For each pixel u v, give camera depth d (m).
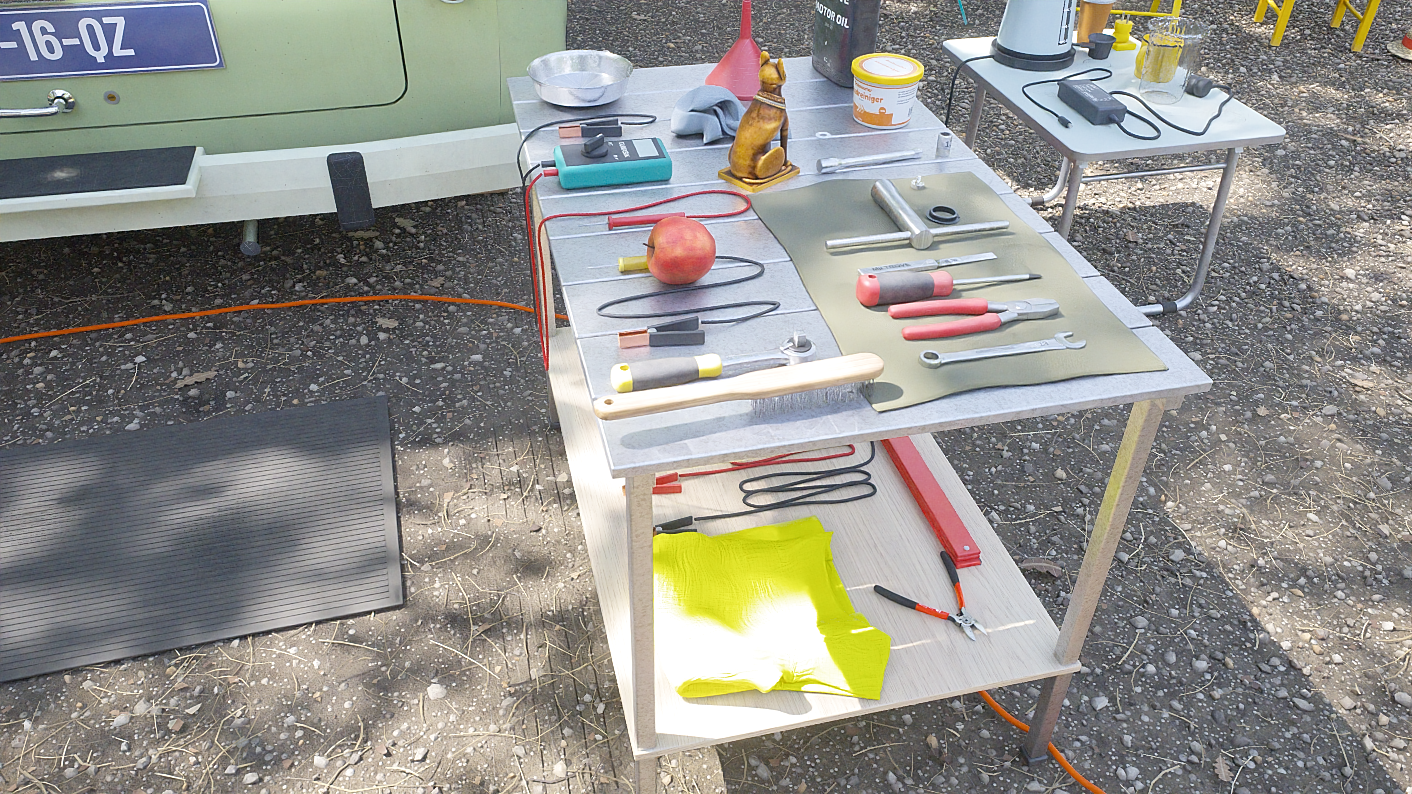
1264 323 2.310
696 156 1.403
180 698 1.488
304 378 2.083
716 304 1.115
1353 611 1.660
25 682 1.505
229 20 1.761
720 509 1.509
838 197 1.308
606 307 1.106
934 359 1.037
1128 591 1.684
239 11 1.757
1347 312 2.354
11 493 1.792
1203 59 3.618
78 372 2.087
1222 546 1.762
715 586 1.341
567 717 1.472
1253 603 1.668
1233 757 1.445
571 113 1.508
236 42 1.784
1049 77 2.269
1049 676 1.299
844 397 0.982
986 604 1.377
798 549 1.405
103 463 1.854
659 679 1.273
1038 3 2.234
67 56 1.728
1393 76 3.513
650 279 1.153
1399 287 2.444
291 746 1.431
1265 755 1.451
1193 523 1.809
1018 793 1.396
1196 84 2.178
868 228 1.250
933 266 1.176
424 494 1.823
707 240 1.112
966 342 1.064
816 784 1.397
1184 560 1.739
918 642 1.325
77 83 1.763
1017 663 1.302
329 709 1.476
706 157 1.401
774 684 1.211
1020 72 2.289
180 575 1.651
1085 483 1.885
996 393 1.000
